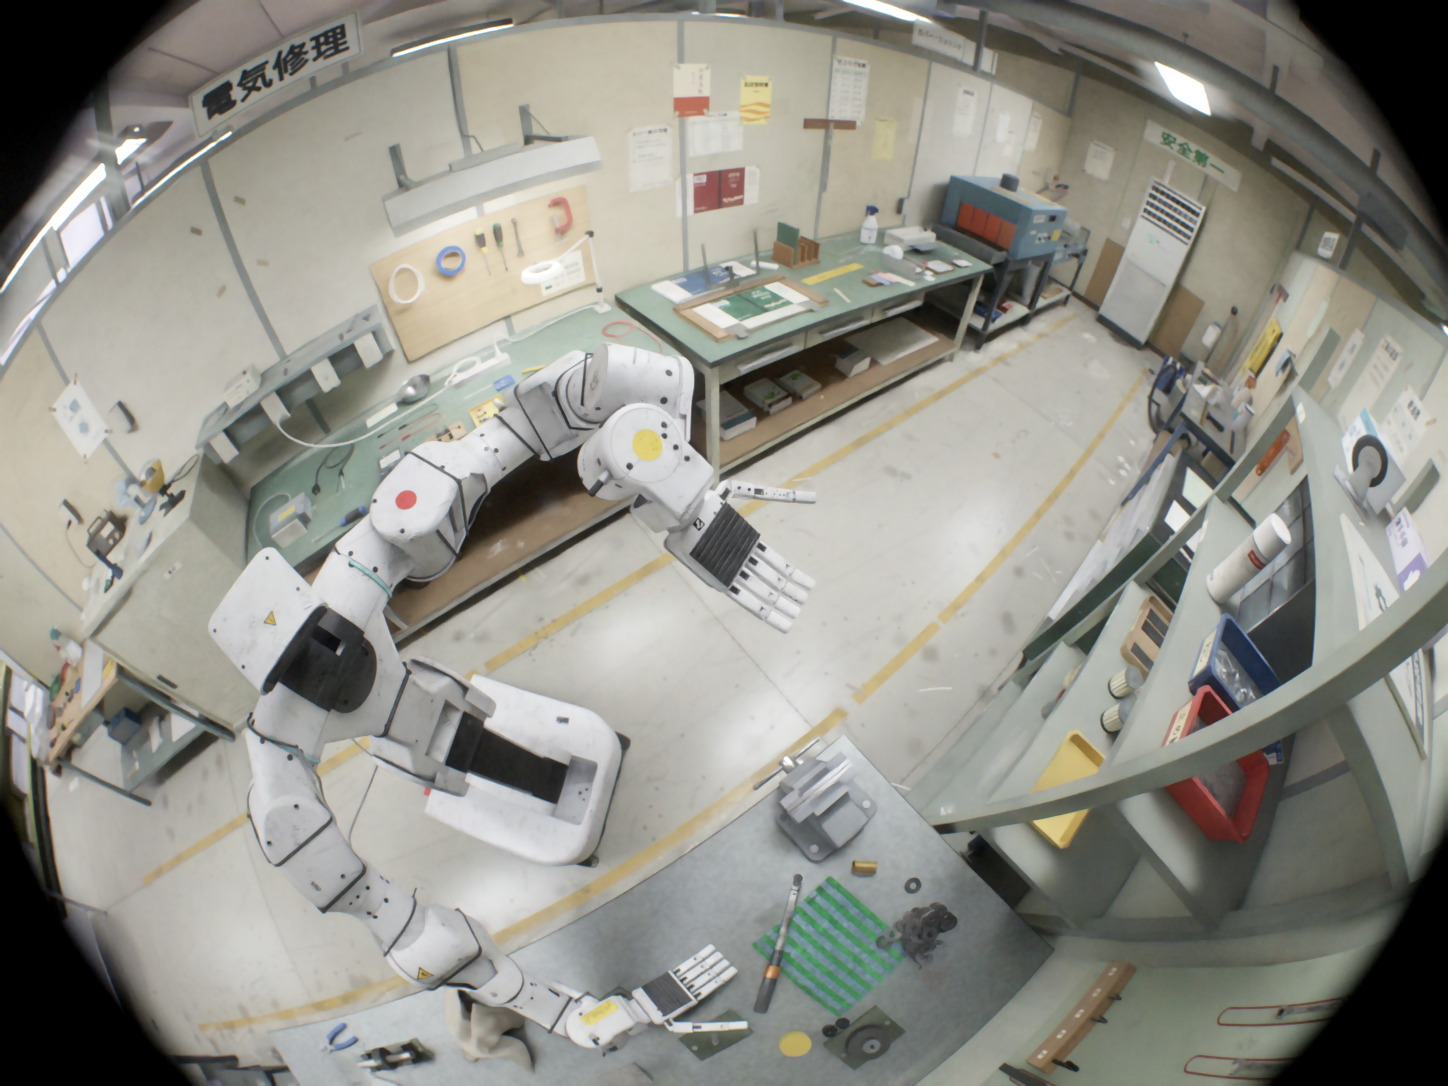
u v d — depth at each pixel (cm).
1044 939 66.9
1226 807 35.4
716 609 201.6
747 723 173.4
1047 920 69.0
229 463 122.7
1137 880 58.1
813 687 181.9
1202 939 28.5
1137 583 105.0
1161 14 68.8
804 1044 53.2
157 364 77.1
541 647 188.9
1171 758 33.3
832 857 78.7
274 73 48.2
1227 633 50.5
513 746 96.3
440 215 100.9
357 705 46.0
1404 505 25.6
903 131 221.0
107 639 70.1
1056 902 61.7
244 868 104.9
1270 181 150.8
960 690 179.6
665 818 151.5
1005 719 124.1
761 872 77.2
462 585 186.5
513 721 134.3
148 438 85.9
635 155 158.5
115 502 73.9
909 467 251.7
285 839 29.6
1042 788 76.7
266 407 111.3
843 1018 56.2
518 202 145.7
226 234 74.7
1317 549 25.4
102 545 73.6
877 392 289.4
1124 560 118.4
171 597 93.1
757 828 82.5
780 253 222.0
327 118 75.0
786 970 64.5
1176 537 89.2
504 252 156.4
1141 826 39.8
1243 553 51.9
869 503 236.3
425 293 146.3
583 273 185.8
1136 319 354.8
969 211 268.9
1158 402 317.3
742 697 179.5
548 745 114.2
